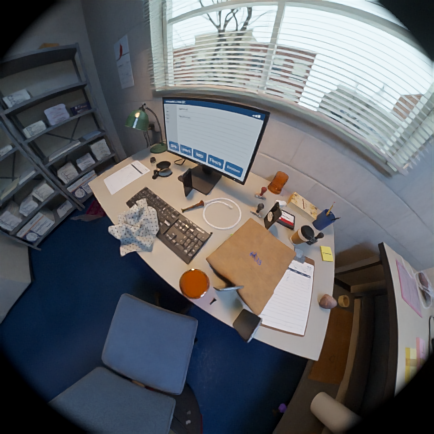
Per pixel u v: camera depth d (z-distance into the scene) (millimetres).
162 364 279
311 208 547
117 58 493
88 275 761
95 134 973
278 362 502
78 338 391
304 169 536
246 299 298
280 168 619
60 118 555
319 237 385
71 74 482
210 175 655
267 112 272
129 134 1276
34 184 666
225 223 492
